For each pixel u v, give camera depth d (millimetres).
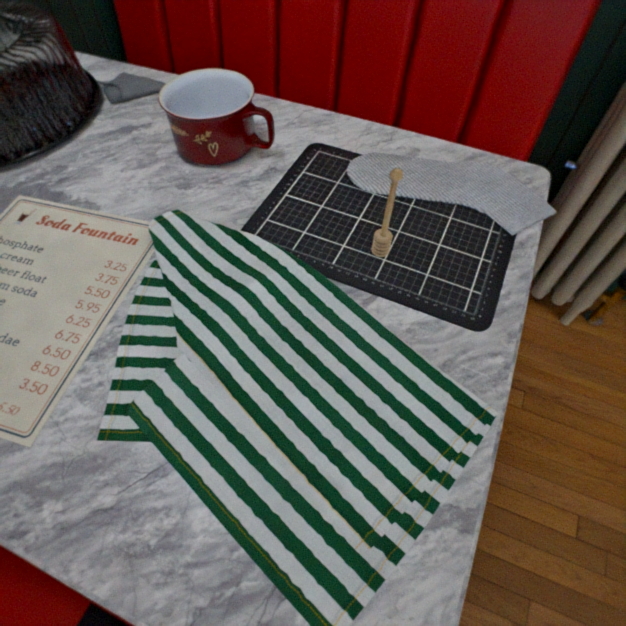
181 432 364
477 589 945
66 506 337
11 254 479
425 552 322
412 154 583
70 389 392
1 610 536
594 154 909
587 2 720
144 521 332
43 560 316
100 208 522
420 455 360
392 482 348
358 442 365
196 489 344
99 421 375
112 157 576
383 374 400
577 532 1008
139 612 299
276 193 534
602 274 1130
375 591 307
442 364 409
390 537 326
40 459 357
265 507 338
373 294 452
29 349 413
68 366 403
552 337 1306
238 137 536
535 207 520
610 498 1050
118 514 334
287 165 568
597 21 867
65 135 581
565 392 1207
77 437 367
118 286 455
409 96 947
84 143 594
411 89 935
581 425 1153
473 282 460
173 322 431
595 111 1000
